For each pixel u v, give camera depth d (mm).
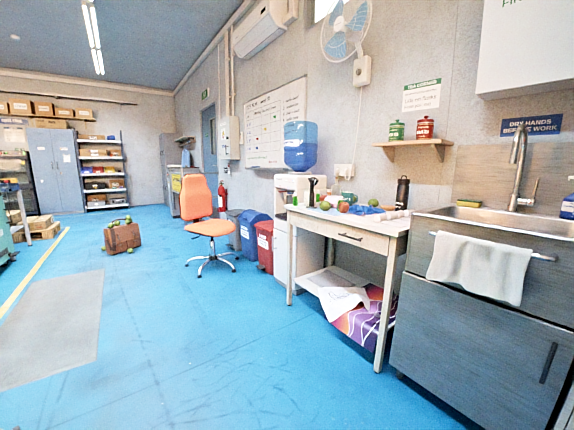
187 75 4680
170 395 1005
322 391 1047
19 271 2130
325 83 1817
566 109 828
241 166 3182
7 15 2671
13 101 4136
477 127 1074
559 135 854
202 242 3153
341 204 1283
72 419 867
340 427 886
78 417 877
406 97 1328
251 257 2525
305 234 1816
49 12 2685
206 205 2456
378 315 1273
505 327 711
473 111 1078
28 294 1741
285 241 1878
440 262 810
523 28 795
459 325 824
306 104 2012
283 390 1051
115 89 5273
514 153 801
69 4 2572
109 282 2003
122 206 5789
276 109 2362
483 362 769
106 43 3515
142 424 872
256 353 1274
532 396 663
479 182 1090
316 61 1863
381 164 1519
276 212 1966
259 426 888
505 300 668
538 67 780
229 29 3005
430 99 1225
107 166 5359
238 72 2966
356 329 1221
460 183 1158
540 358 644
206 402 981
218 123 3309
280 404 983
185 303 1736
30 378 1026
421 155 1307
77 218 4445
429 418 908
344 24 1324
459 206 1095
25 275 2056
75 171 4768
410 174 1372
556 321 621
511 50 833
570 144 827
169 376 1104
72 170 4736
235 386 1066
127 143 5623
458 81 1110
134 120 5623
